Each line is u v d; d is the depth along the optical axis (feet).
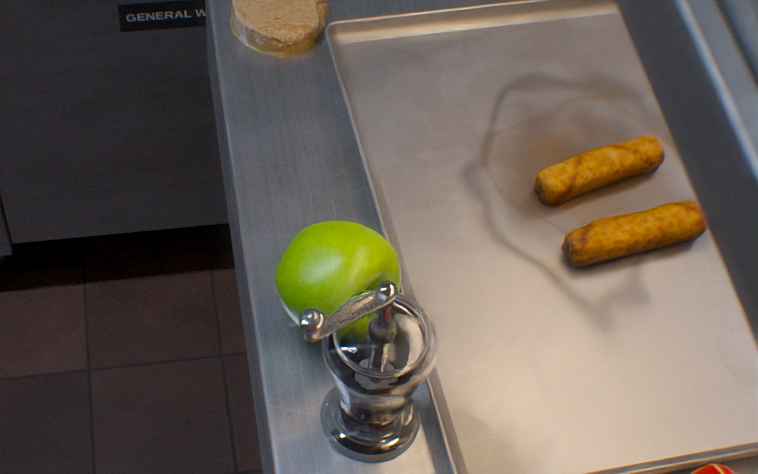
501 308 2.853
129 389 6.345
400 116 3.181
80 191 5.995
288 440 2.637
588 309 2.866
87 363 6.419
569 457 2.639
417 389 2.729
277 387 2.710
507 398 2.715
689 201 2.972
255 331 2.795
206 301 6.689
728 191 1.070
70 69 5.376
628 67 3.337
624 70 3.329
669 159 3.152
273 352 2.762
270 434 2.645
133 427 6.220
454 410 2.689
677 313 2.875
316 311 2.234
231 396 6.359
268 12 3.302
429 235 2.963
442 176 3.073
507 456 2.632
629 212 3.043
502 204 3.033
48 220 6.120
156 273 6.776
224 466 6.127
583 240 2.878
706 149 1.104
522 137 3.165
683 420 2.709
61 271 6.744
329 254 2.625
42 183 5.906
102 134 5.718
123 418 6.246
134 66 5.425
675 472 2.648
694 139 1.127
